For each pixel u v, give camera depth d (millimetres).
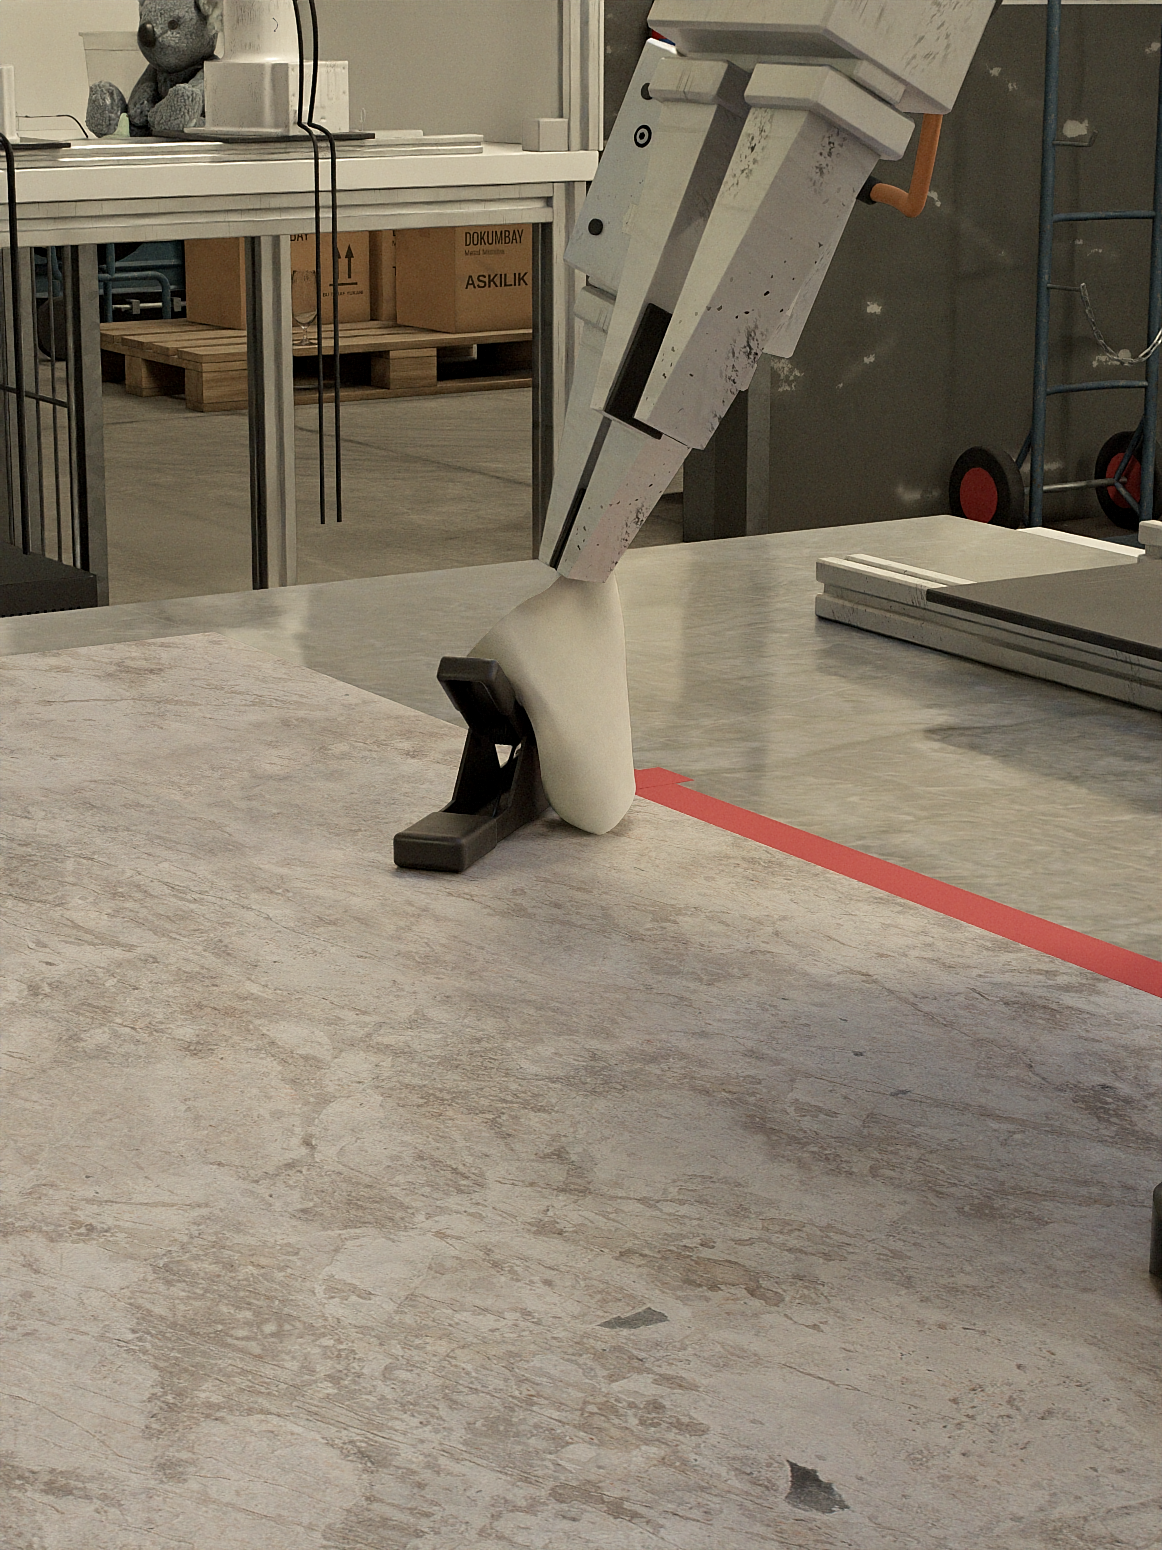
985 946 1063
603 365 866
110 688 1444
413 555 5938
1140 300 6324
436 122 3869
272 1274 793
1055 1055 955
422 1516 669
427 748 1333
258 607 1645
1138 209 6272
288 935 1073
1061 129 6124
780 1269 797
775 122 837
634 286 865
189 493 6643
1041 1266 799
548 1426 710
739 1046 963
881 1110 909
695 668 1503
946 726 1387
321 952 1054
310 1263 800
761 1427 710
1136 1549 655
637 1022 985
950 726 1387
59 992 1012
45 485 6742
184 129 3423
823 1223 826
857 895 1121
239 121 3383
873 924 1087
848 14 819
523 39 3686
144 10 3760
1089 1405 721
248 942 1065
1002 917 1105
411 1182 854
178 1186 850
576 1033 974
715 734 1372
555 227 3588
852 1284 788
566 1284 787
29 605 3502
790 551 1809
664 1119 901
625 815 1228
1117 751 1343
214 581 5678
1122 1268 798
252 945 1062
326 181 3404
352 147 3430
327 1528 663
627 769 1207
